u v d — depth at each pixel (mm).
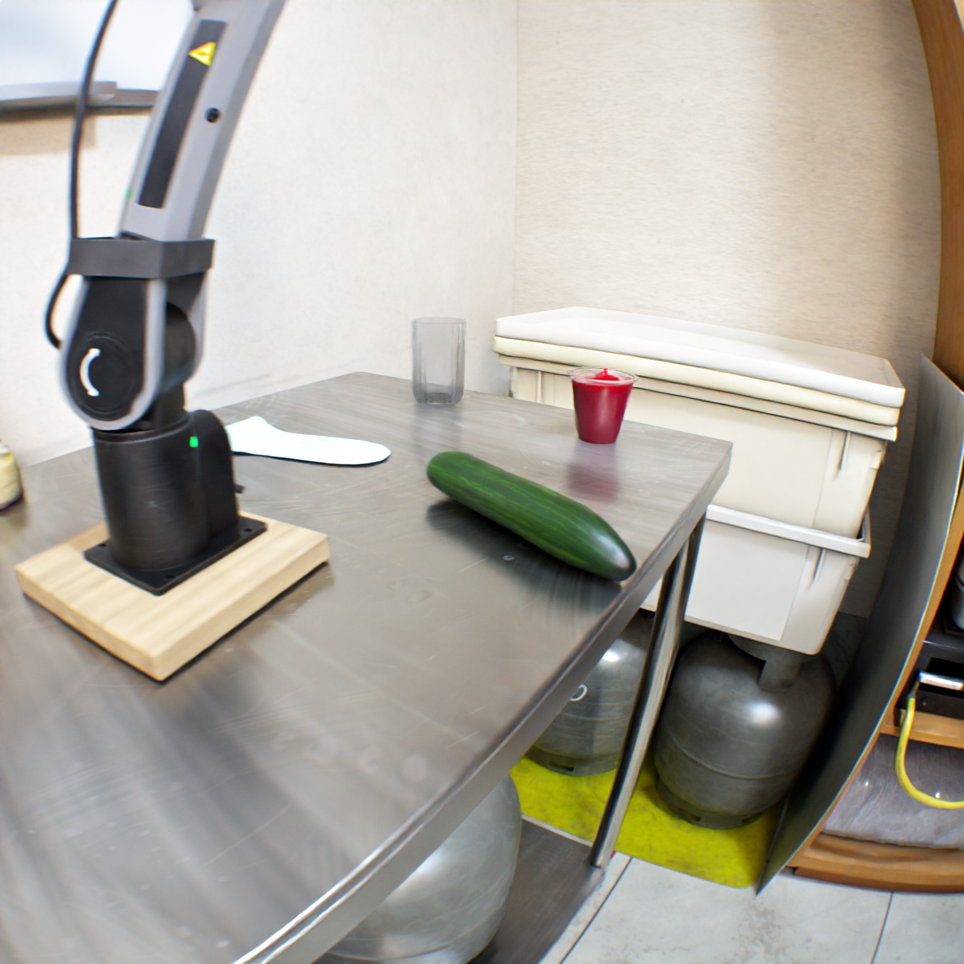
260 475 536
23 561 363
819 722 967
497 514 429
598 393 608
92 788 196
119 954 122
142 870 163
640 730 769
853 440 809
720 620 1020
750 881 934
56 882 143
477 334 1383
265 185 826
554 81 1248
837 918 763
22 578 319
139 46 570
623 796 817
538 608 352
